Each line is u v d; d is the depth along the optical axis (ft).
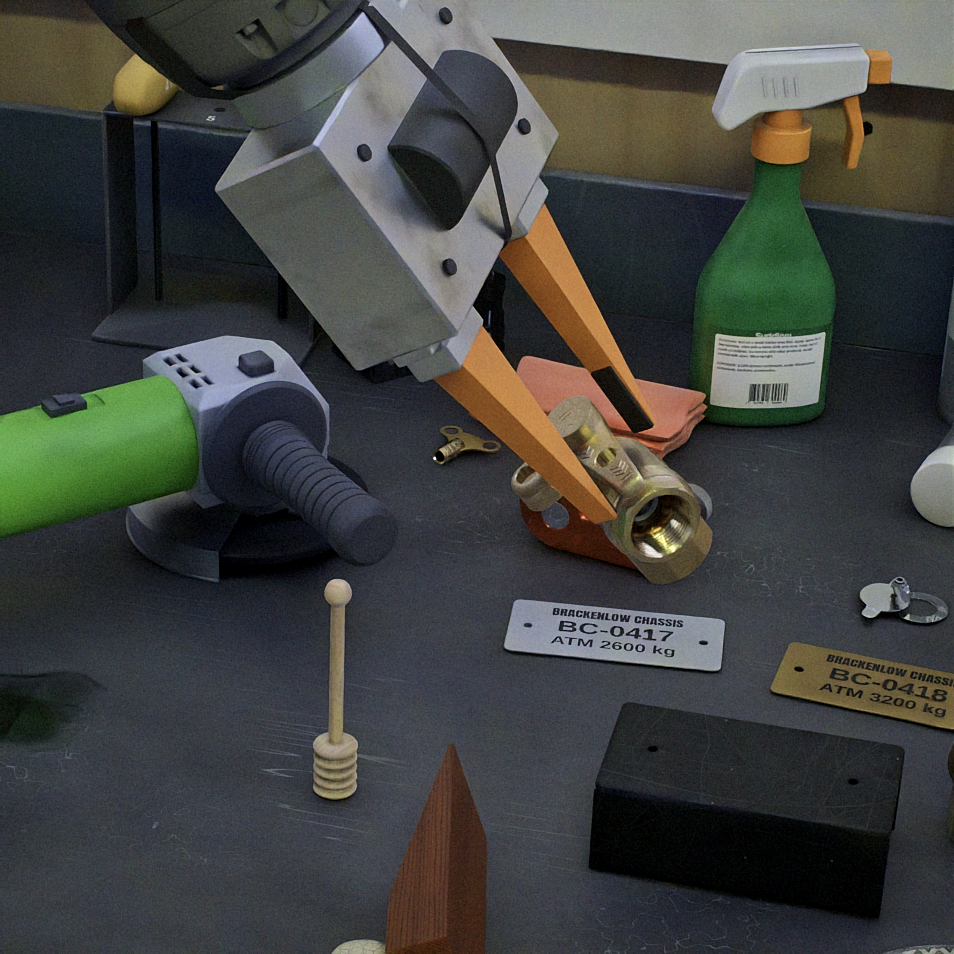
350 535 4.244
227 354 4.600
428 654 4.389
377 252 2.974
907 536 4.797
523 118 3.223
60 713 4.197
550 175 5.477
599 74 5.410
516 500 4.861
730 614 4.536
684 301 5.535
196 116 5.240
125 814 3.967
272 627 4.445
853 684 4.344
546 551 4.702
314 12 2.909
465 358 3.113
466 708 4.252
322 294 3.045
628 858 3.867
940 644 4.476
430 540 4.721
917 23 5.082
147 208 5.730
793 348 5.068
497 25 5.282
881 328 5.459
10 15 5.659
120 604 4.492
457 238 3.065
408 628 4.458
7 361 5.285
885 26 5.099
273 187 2.958
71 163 5.724
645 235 5.487
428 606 4.523
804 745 3.931
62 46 5.663
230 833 3.935
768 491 4.927
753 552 4.726
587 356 3.372
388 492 4.870
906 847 3.967
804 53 4.868
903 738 4.223
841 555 4.728
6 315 5.471
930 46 5.097
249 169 2.965
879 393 5.304
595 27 5.237
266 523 4.659
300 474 4.371
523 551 4.699
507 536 4.744
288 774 4.073
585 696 4.296
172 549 4.576
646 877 3.876
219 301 5.538
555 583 4.606
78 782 4.035
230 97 3.008
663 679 4.349
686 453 5.048
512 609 4.511
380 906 3.795
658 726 3.961
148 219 5.742
